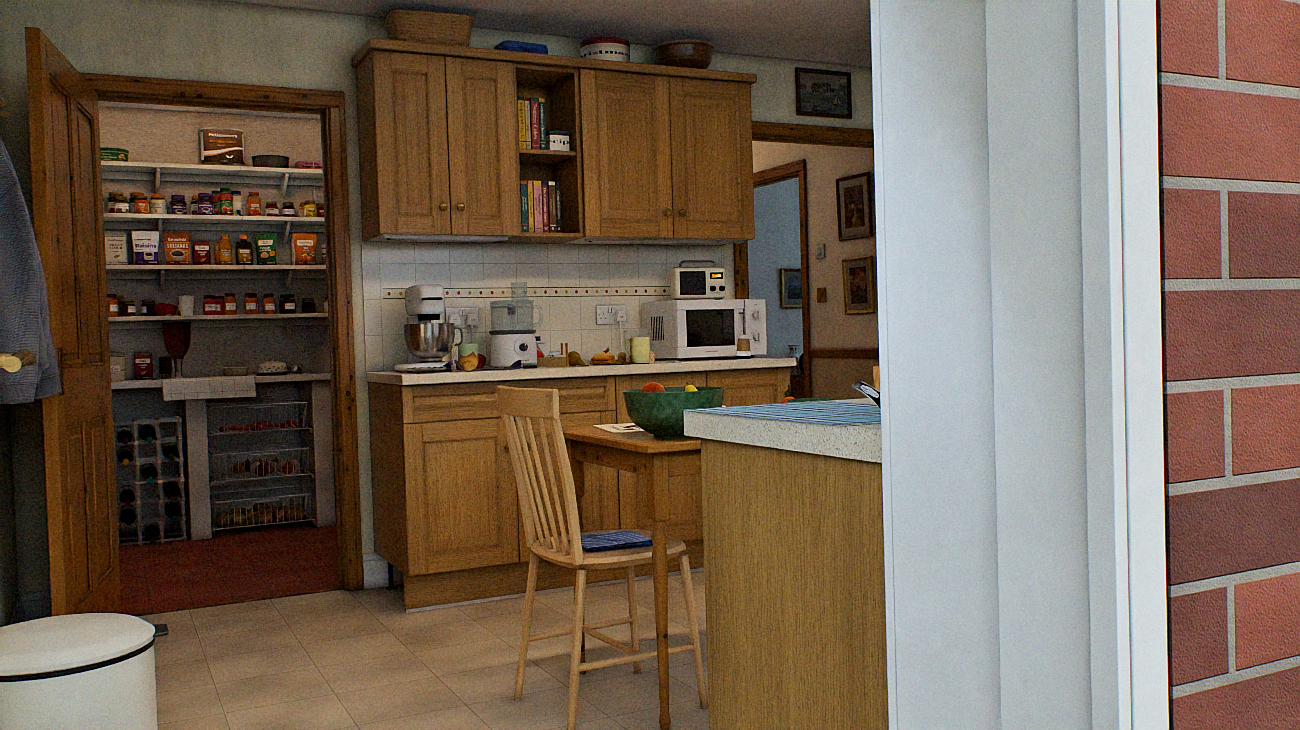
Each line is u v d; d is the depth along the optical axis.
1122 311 0.783
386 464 4.349
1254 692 0.847
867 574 1.282
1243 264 0.836
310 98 4.465
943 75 0.976
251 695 3.230
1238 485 0.836
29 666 1.674
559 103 4.841
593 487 4.438
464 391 4.187
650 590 4.401
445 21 4.438
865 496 1.280
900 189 1.034
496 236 4.551
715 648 1.614
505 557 4.269
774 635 1.468
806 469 1.385
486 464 4.231
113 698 1.747
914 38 1.008
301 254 6.395
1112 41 0.775
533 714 2.988
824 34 5.074
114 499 4.116
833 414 1.475
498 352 4.519
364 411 4.593
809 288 6.702
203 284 6.345
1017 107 0.865
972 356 0.957
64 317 3.455
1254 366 0.843
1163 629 0.803
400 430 4.121
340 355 4.530
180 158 6.282
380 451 4.435
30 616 4.035
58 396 3.315
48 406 3.291
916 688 1.042
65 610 3.314
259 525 6.324
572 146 4.730
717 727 1.618
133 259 6.088
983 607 0.958
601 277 5.069
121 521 6.165
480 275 4.807
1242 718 0.841
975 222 0.947
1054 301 0.839
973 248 0.951
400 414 4.111
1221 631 0.829
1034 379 0.861
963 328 0.966
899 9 1.025
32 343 2.946
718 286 5.064
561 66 4.633
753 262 8.736
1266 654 0.853
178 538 5.908
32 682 1.676
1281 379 0.858
